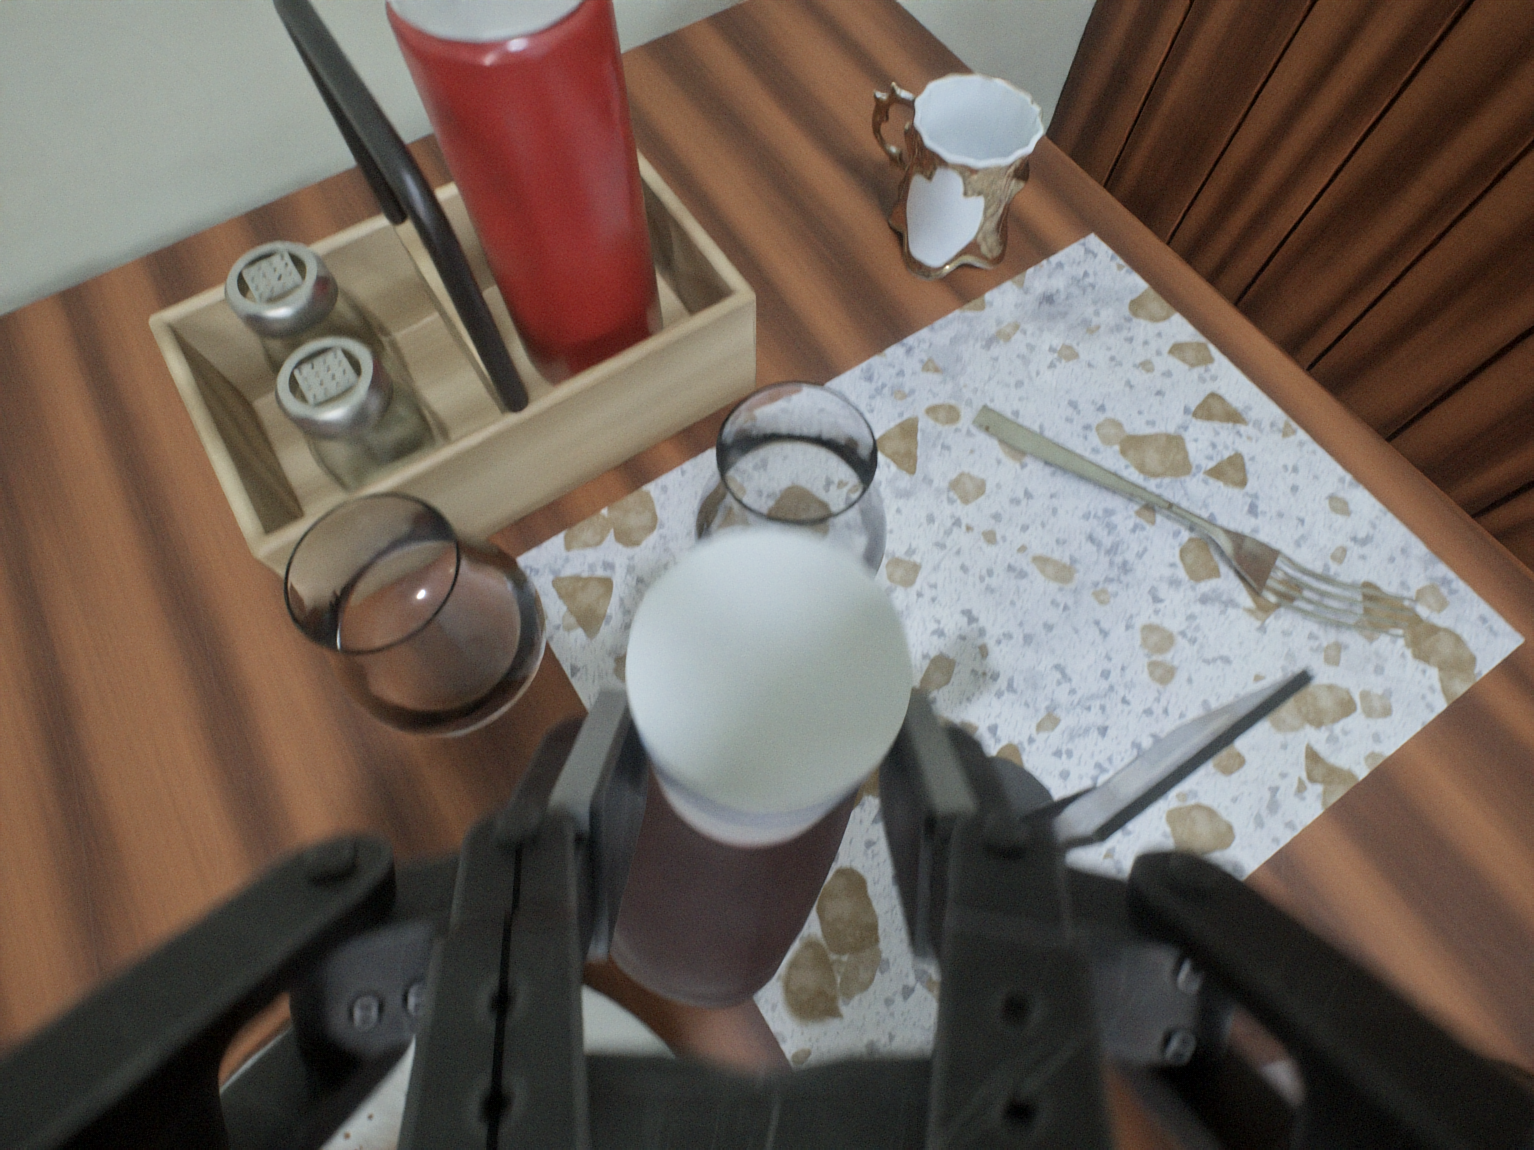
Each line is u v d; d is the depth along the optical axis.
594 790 0.105
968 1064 0.060
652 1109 0.063
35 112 0.404
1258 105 0.716
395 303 0.408
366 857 0.090
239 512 0.313
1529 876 0.330
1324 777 0.343
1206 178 0.801
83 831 0.333
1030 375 0.422
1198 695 0.357
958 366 0.424
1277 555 0.379
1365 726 0.352
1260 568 0.376
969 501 0.393
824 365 0.426
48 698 0.354
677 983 0.199
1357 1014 0.071
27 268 0.456
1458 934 0.321
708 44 0.523
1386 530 0.389
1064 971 0.069
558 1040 0.062
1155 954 0.086
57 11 0.380
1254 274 0.804
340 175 0.476
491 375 0.309
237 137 0.464
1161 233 0.868
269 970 0.075
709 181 0.476
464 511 0.358
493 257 0.334
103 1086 0.063
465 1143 0.054
